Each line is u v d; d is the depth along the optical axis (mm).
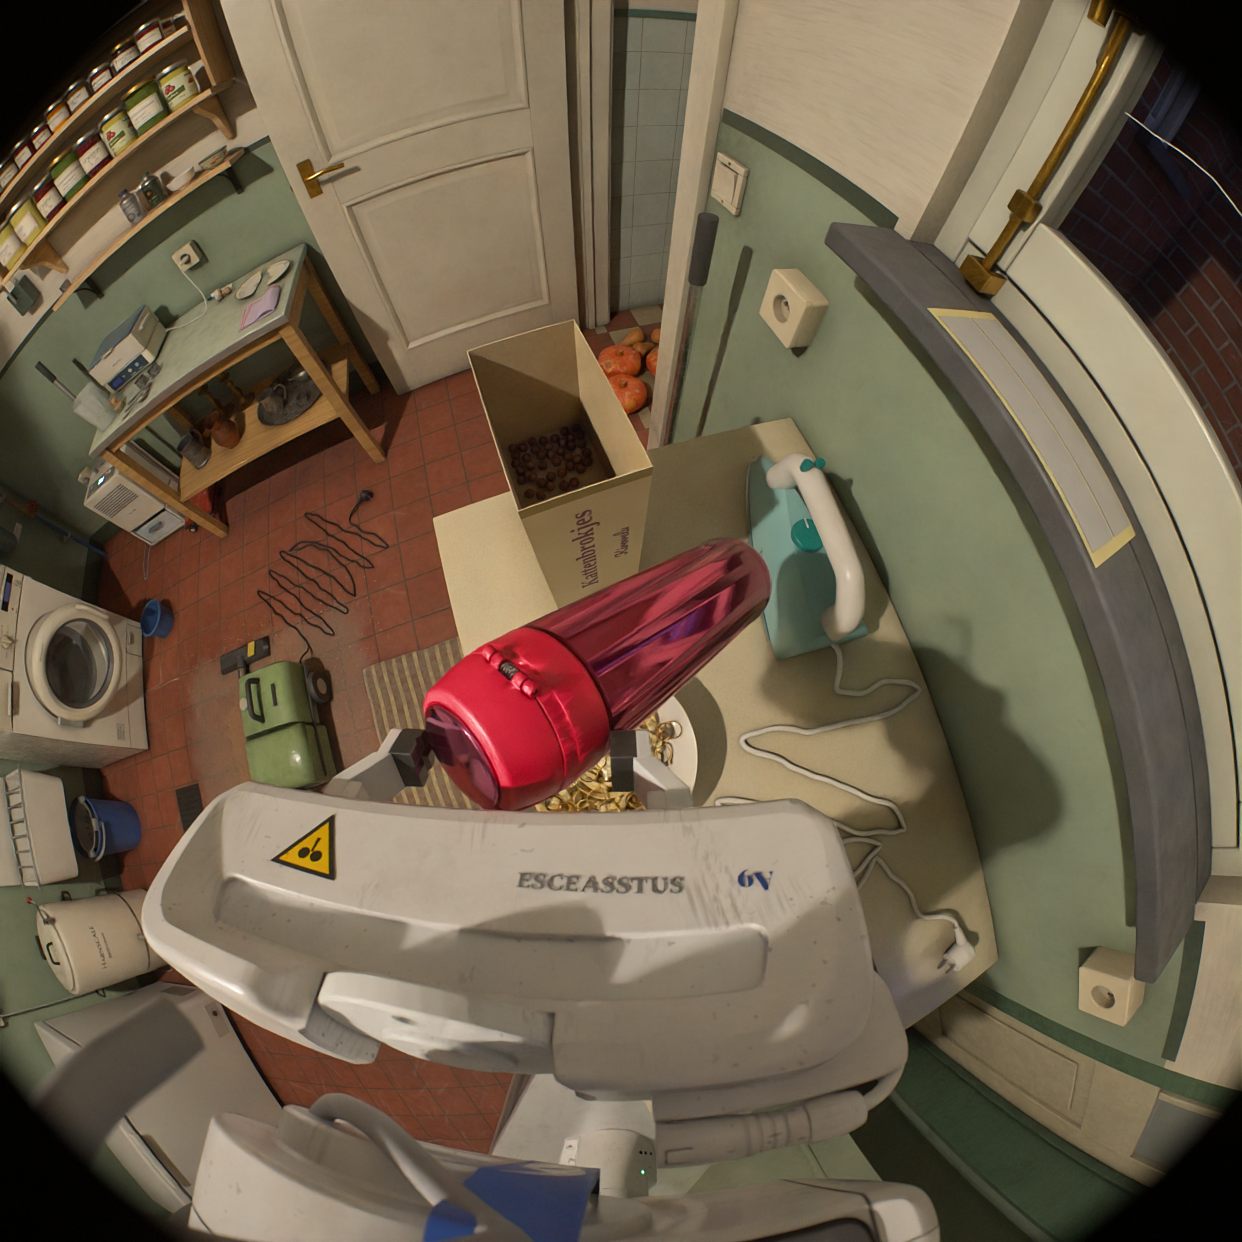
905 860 454
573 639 166
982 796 443
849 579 403
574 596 477
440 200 962
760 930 82
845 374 480
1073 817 296
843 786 475
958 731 475
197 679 1286
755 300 582
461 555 546
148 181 352
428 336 1456
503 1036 55
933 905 434
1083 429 235
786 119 314
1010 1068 482
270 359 1287
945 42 99
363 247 986
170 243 620
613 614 186
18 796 546
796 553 479
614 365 1610
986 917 424
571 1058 56
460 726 134
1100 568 197
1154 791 155
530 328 1627
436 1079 929
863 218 325
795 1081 56
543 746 139
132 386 775
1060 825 314
